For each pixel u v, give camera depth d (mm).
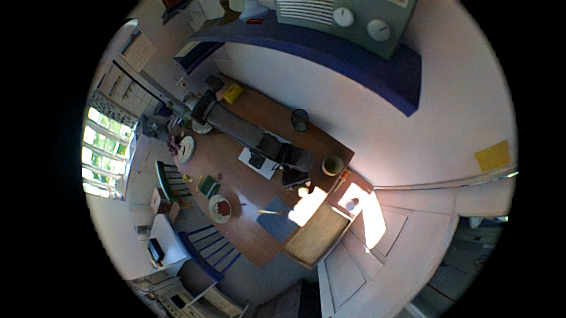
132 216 664
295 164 335
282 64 414
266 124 680
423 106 191
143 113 917
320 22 119
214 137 689
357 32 101
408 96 90
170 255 840
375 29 75
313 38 123
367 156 586
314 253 710
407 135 296
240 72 703
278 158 372
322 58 119
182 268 949
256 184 592
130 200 661
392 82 96
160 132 1044
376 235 544
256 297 876
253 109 718
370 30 80
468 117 96
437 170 269
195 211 1271
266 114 699
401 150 365
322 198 553
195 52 384
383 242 453
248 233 523
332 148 615
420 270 158
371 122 379
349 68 110
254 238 515
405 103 94
